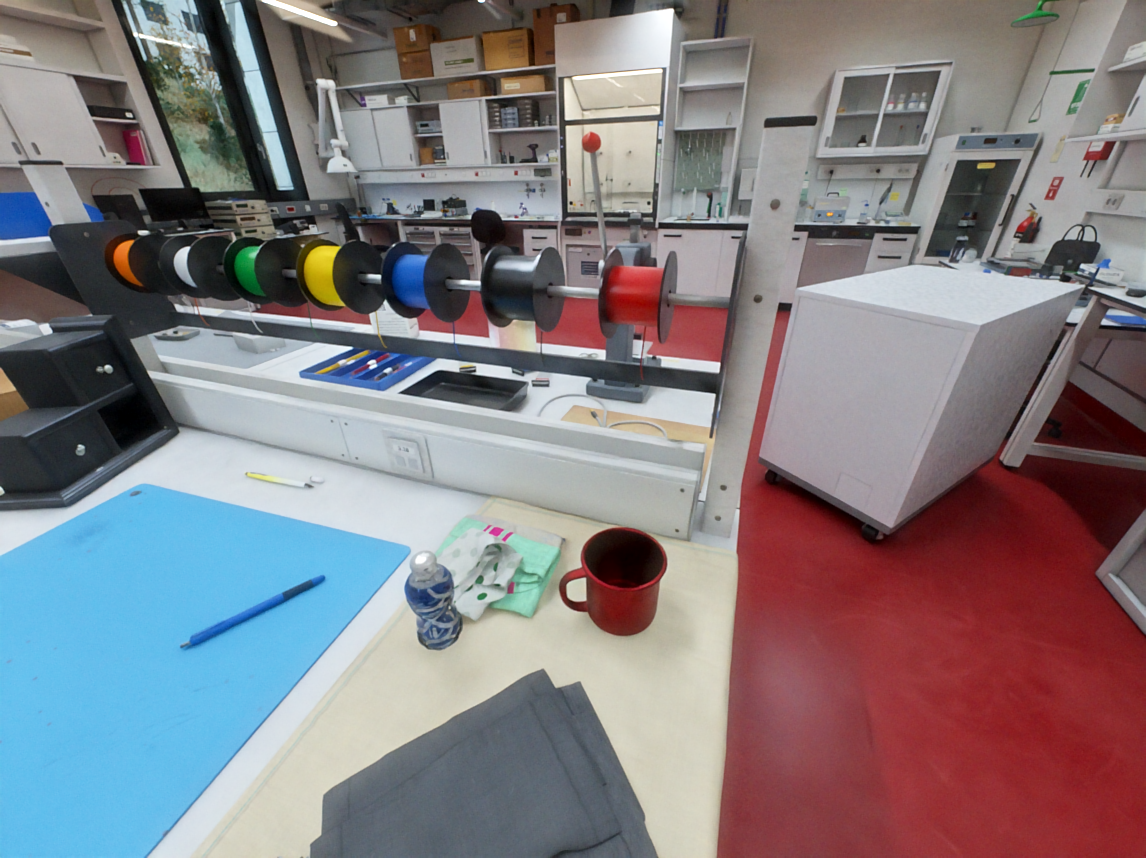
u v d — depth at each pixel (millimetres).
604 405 932
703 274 5089
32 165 730
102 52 4194
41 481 668
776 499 2089
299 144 6256
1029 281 1837
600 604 452
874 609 1551
